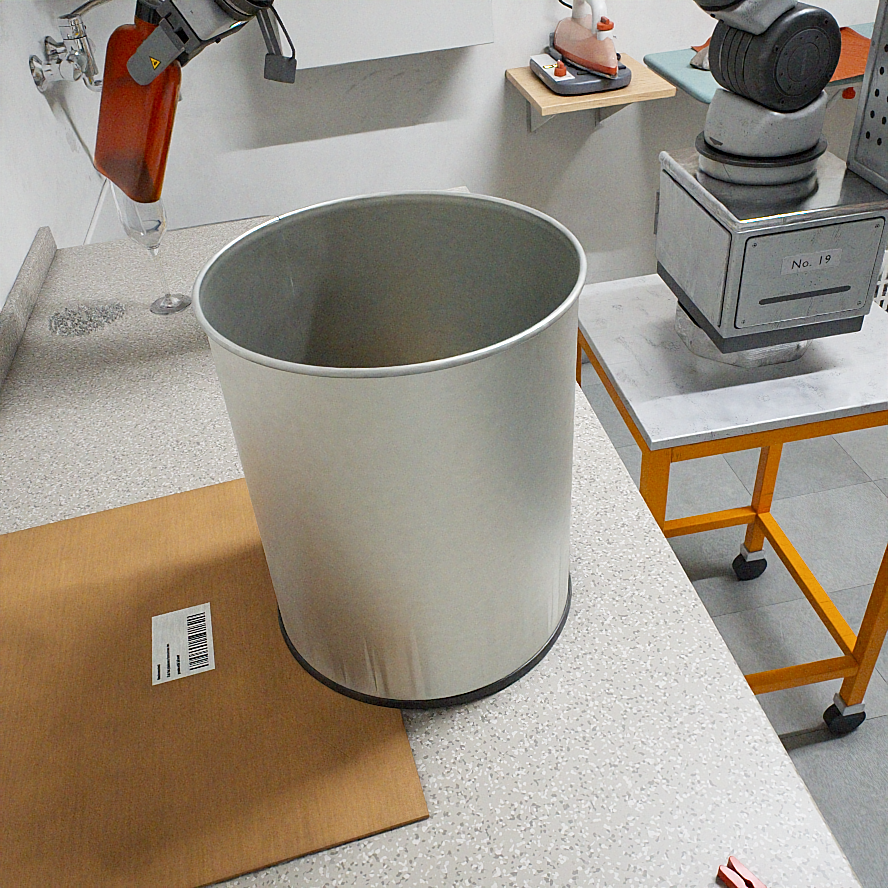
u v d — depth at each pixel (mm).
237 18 841
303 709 666
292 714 664
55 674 714
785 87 1027
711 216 1085
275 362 484
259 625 737
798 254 1054
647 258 2474
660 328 1295
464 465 527
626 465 2247
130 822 605
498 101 2132
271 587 771
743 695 648
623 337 1284
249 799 611
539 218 623
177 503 873
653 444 1090
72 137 1694
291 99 2039
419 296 726
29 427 1010
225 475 909
